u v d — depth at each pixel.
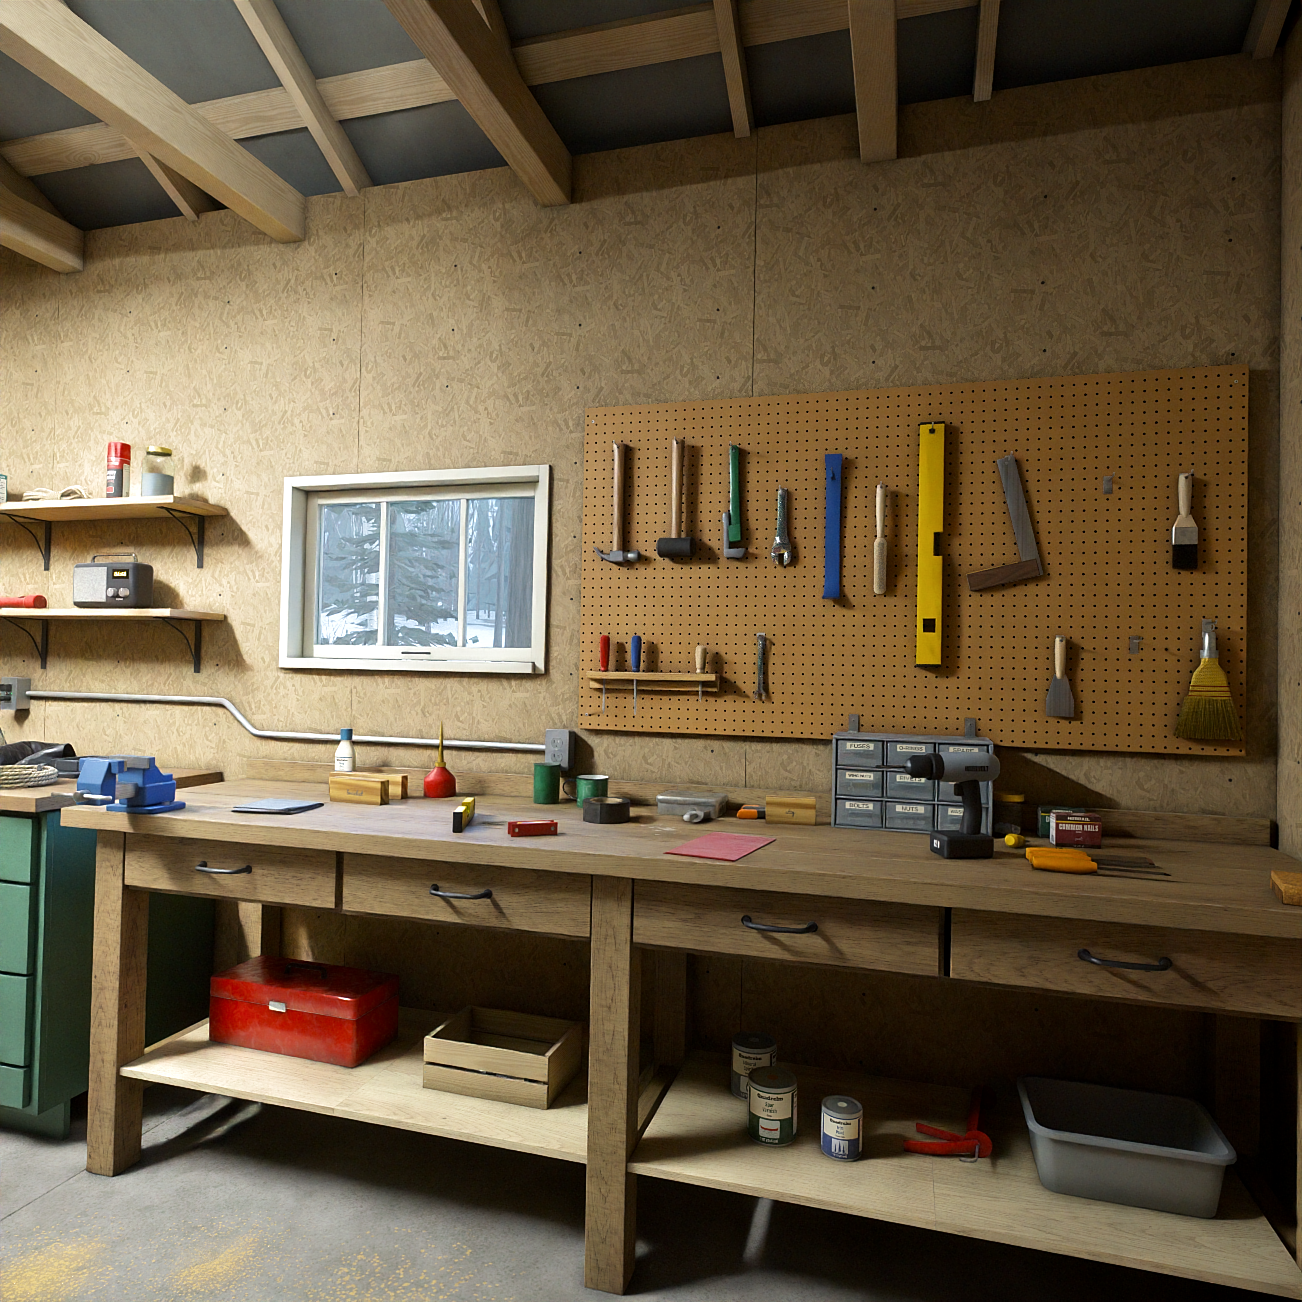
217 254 2.884
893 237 2.278
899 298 2.270
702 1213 2.064
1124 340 2.119
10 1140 2.313
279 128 2.663
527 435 2.556
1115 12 2.098
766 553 2.327
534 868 1.809
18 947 2.253
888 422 2.247
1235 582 2.021
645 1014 2.416
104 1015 2.175
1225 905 1.461
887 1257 1.922
